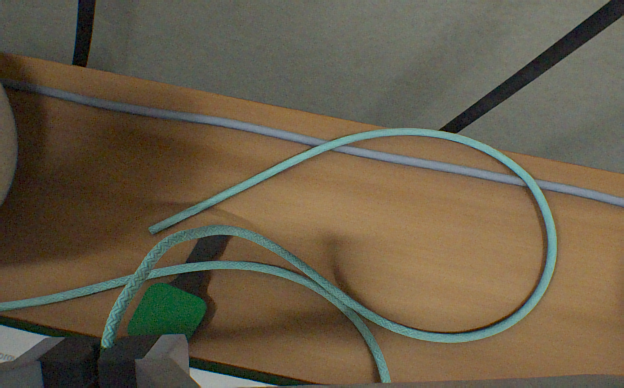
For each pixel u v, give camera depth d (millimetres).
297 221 205
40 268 192
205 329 186
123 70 337
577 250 206
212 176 210
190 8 270
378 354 179
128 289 126
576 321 195
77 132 215
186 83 336
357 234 204
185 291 188
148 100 223
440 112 311
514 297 197
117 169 209
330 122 224
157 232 200
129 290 126
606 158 321
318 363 184
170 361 107
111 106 217
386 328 188
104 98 222
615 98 269
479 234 207
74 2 283
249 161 214
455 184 215
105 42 312
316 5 250
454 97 295
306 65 294
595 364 189
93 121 217
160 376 98
